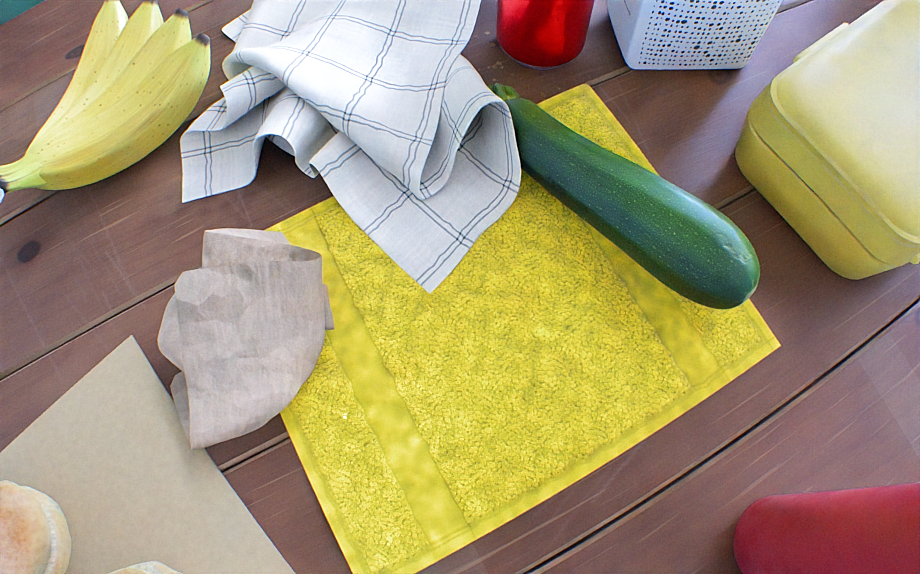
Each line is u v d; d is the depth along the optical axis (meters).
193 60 0.337
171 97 0.341
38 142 0.322
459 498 0.288
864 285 0.329
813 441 0.296
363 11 0.378
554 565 0.278
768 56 0.397
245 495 0.293
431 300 0.326
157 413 0.308
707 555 0.277
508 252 0.335
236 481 0.296
